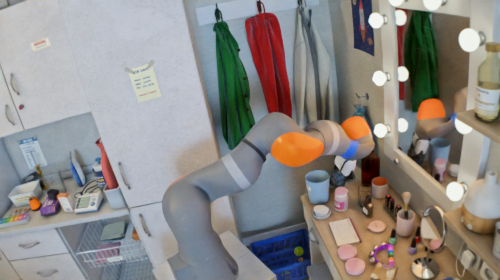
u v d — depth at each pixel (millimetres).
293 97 2030
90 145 1952
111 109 1365
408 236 1233
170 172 1526
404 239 1225
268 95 1879
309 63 1823
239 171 1076
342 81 1932
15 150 1881
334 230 1355
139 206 1579
